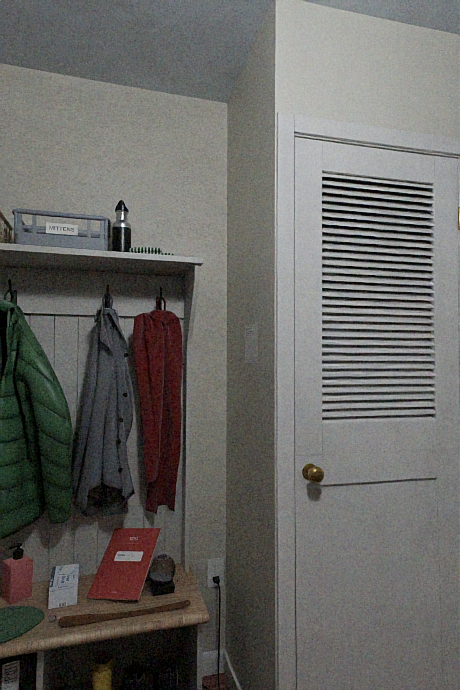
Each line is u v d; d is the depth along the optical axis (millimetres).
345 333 1489
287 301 1413
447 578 1551
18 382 1596
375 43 1538
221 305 1990
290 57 1455
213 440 1962
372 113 1529
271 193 1458
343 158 1497
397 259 1543
